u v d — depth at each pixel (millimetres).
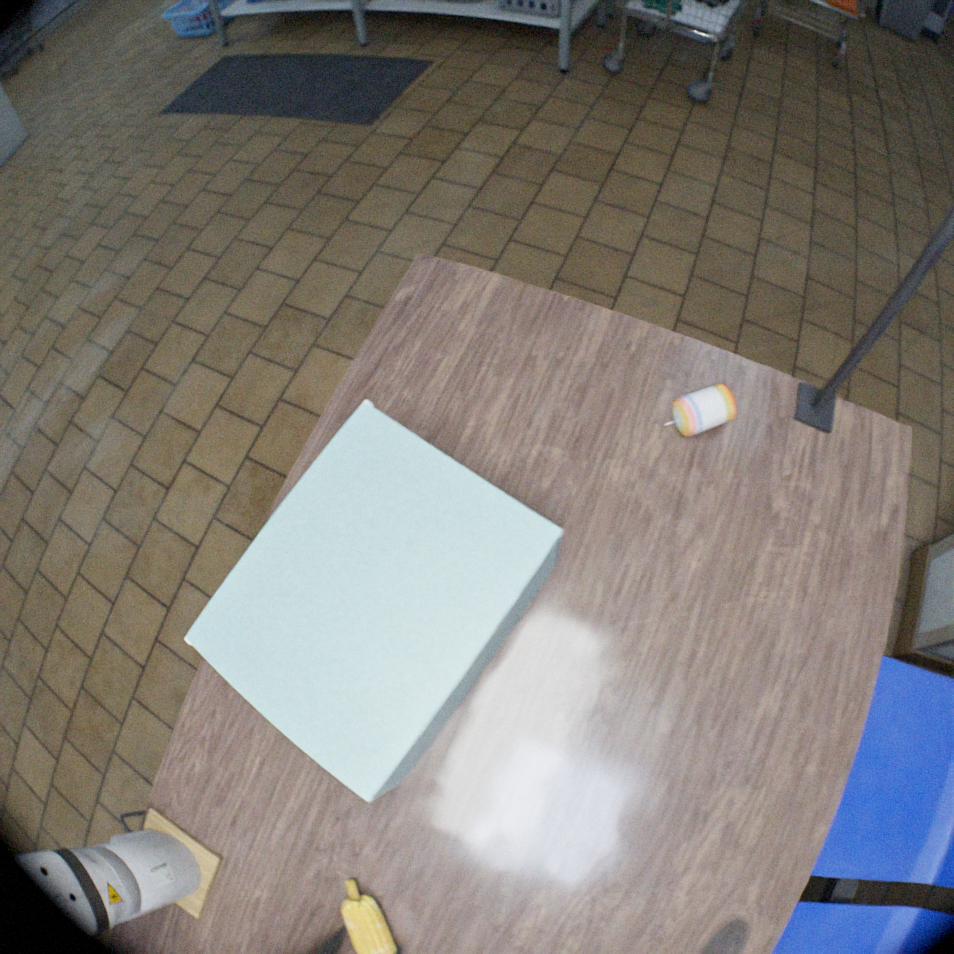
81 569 1451
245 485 1574
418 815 559
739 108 2328
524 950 481
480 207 2006
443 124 2239
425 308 842
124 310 1875
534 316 832
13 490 1560
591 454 743
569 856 537
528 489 725
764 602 657
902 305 528
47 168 2441
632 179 2072
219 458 1610
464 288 856
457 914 503
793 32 2811
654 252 1910
